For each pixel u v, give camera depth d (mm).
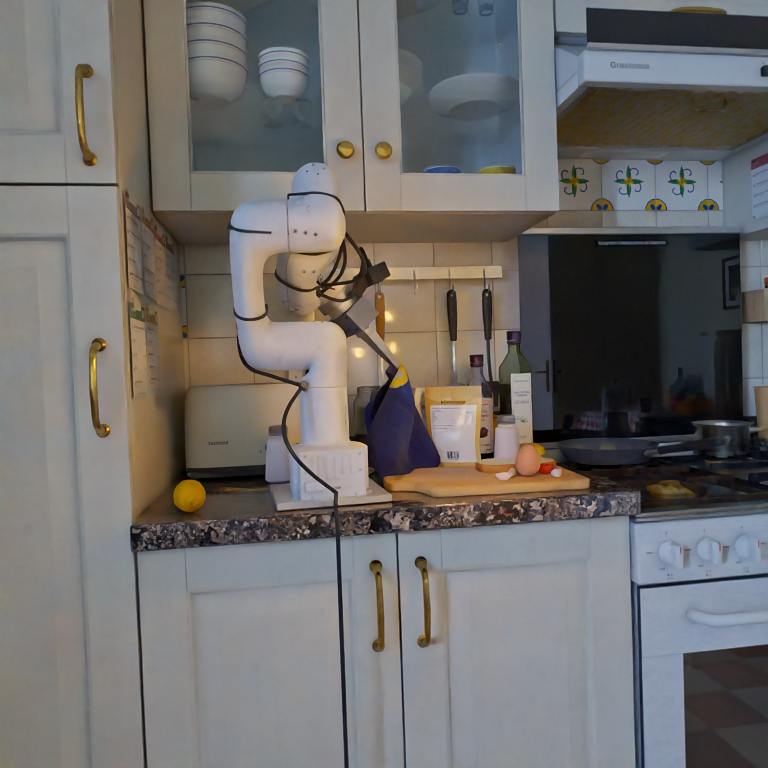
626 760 1129
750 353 1788
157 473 1196
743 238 1746
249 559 1025
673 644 1111
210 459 1331
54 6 968
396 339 1640
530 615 1098
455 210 1318
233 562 1022
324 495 1044
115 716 1000
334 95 1276
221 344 1577
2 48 956
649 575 1103
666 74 1245
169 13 1227
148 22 1222
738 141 1621
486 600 1086
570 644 1112
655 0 1373
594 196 1710
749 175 1661
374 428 1295
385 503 1050
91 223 979
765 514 1146
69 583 991
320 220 986
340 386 1112
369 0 1282
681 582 1145
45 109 971
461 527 1035
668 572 1109
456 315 1596
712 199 1761
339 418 1091
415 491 1139
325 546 1043
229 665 1025
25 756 983
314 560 1040
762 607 1135
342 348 1094
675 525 1119
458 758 1091
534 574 1102
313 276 1150
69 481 989
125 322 1008
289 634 1038
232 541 981
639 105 1367
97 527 990
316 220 986
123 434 993
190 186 1240
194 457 1332
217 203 1248
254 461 1343
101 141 979
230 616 1024
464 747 1090
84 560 989
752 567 1132
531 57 1334
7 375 967
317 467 1040
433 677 1074
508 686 1095
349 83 1280
